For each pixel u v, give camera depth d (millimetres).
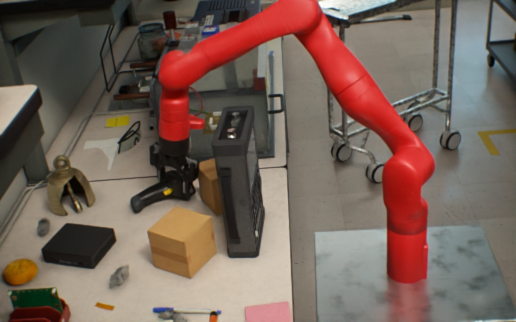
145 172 1872
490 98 4114
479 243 1652
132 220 1664
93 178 1871
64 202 1772
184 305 1367
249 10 2787
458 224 3014
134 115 2220
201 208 1682
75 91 2374
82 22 1650
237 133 1405
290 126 4041
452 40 3423
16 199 1815
